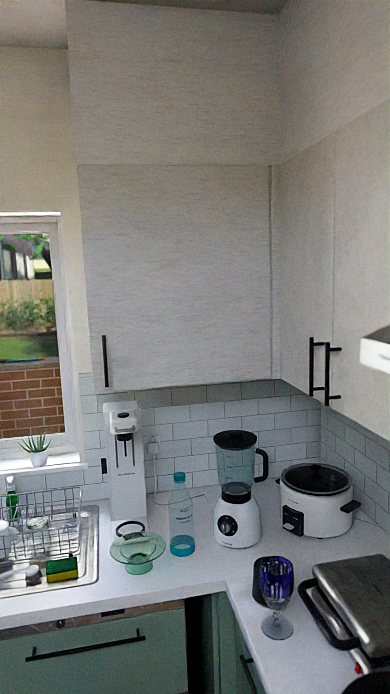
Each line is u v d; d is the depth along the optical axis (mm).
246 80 1492
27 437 1999
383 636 1025
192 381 1595
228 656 1498
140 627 1421
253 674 1305
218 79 1475
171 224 1501
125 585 1401
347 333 1167
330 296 1241
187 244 1521
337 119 1174
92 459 1901
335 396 1218
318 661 1108
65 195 1736
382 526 1652
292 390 2031
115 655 1418
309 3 1278
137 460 1706
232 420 1996
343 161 1132
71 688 1406
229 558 1514
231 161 1522
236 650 1485
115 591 1376
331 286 1232
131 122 1443
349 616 1094
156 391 1910
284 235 1519
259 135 1527
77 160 1429
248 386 1987
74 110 1406
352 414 1169
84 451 1889
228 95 1488
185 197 1497
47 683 1388
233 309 1585
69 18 1366
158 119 1458
